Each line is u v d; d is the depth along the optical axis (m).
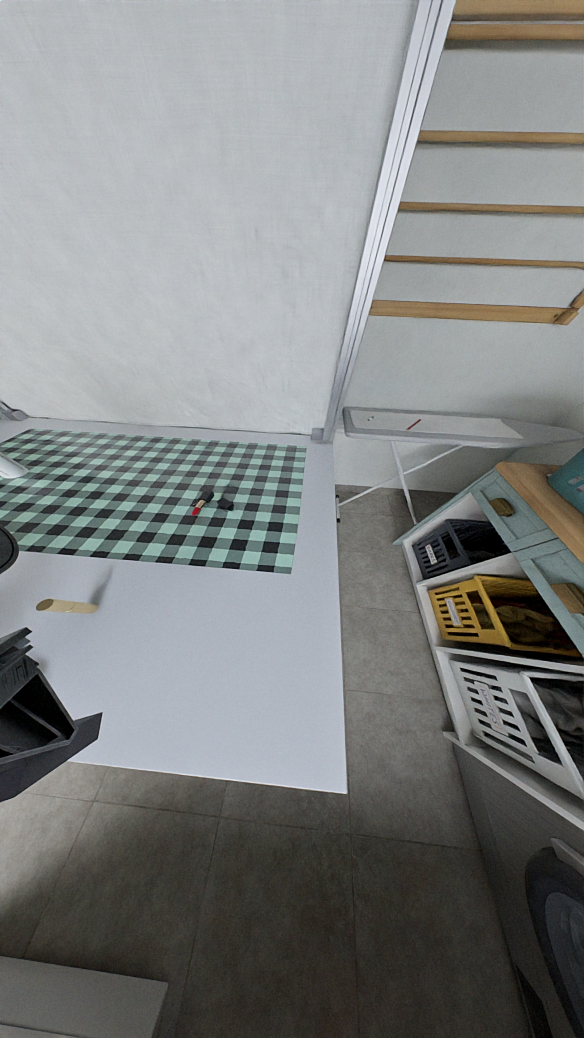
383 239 0.358
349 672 0.969
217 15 0.249
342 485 1.748
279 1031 0.500
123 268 0.441
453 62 0.443
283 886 0.620
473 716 0.776
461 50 0.433
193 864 0.640
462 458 1.391
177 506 0.512
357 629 1.091
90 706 0.271
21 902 0.594
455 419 0.975
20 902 0.594
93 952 0.553
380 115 0.290
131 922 0.580
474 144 0.514
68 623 0.334
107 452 0.661
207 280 0.448
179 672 0.297
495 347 0.859
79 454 0.650
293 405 0.687
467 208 0.571
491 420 0.979
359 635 1.072
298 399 0.668
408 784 0.754
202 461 0.643
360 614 1.141
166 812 0.701
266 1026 0.503
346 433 0.878
